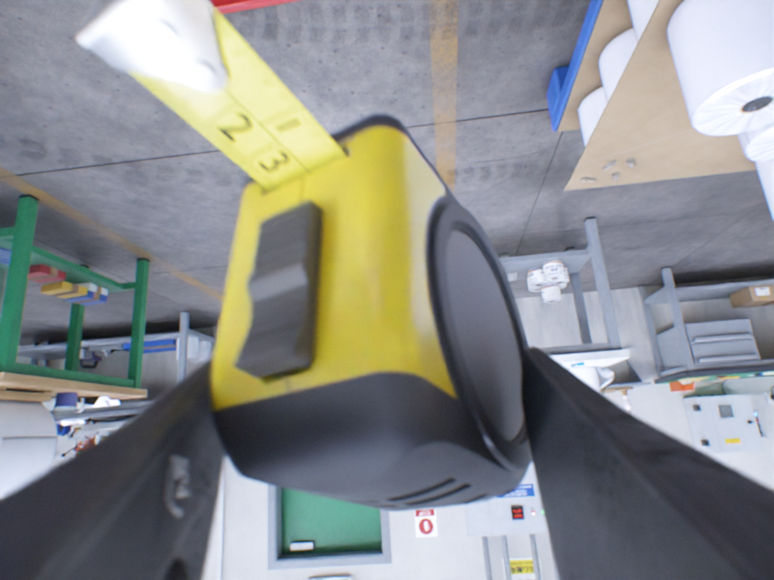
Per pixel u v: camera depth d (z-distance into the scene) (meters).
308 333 0.075
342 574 4.172
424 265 0.085
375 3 1.347
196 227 2.638
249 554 4.291
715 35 0.864
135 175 2.099
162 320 4.490
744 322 3.784
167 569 0.073
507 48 1.543
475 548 4.119
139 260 2.996
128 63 0.078
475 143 2.045
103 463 0.064
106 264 3.062
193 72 0.079
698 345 3.774
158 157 1.993
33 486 0.060
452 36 1.479
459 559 4.110
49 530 0.052
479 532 3.973
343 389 0.073
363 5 1.350
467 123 1.907
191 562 0.081
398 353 0.071
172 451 0.075
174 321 4.557
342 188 0.090
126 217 2.469
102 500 0.058
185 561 0.077
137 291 2.942
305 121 0.089
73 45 1.414
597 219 2.925
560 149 2.140
